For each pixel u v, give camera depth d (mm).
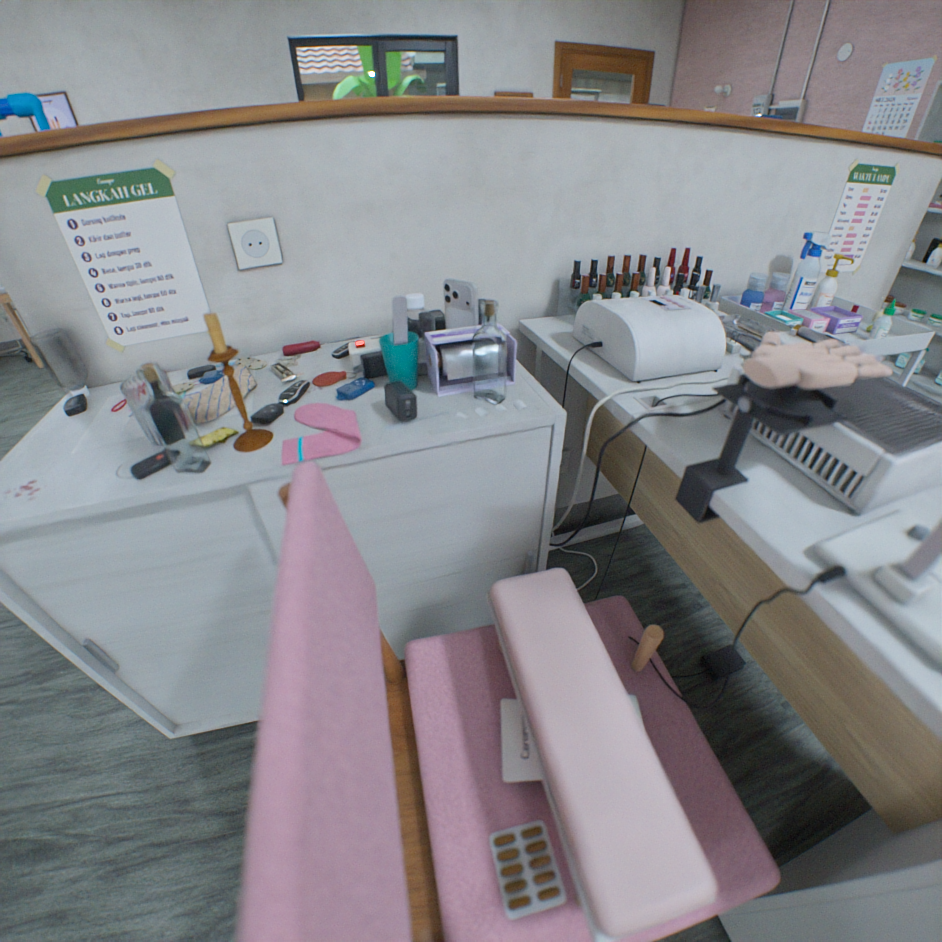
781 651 610
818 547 389
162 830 782
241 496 586
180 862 739
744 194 941
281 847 176
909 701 292
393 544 700
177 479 534
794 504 460
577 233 902
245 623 742
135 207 648
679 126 812
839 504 456
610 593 1265
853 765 504
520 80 3409
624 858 328
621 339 704
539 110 724
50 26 2373
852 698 498
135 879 711
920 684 286
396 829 324
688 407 640
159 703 820
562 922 386
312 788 211
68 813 793
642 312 707
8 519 476
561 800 374
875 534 388
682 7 3318
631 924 293
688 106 3614
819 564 389
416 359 674
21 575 550
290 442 587
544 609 545
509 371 713
